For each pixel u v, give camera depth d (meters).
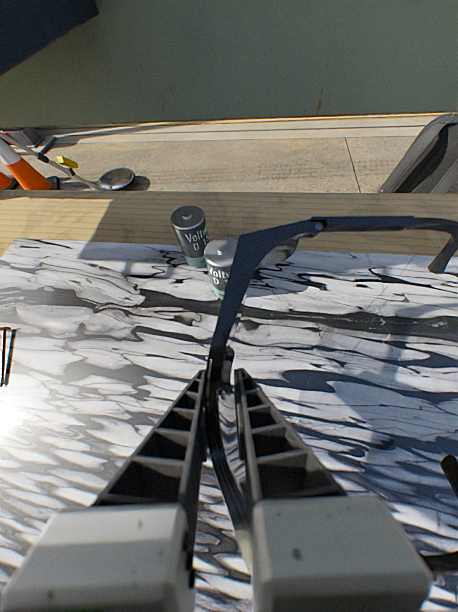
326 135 1.794
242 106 0.169
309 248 0.233
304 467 0.055
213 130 1.982
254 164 1.678
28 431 0.167
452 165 1.009
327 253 0.227
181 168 1.729
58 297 0.226
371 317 0.189
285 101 0.163
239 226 0.258
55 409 0.173
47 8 0.103
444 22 0.123
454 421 0.149
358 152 1.649
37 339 0.204
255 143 1.824
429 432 0.147
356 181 1.487
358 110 0.163
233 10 0.128
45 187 1.665
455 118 0.937
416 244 0.225
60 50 0.152
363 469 0.140
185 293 0.216
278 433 0.062
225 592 0.120
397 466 0.140
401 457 0.142
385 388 0.162
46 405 0.175
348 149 1.686
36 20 0.099
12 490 0.149
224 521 0.134
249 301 0.206
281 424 0.062
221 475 0.071
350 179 1.503
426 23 0.124
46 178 1.772
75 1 0.118
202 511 0.137
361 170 1.541
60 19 0.110
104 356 0.191
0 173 1.716
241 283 0.077
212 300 0.210
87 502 0.143
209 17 0.131
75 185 1.729
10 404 0.177
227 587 0.120
